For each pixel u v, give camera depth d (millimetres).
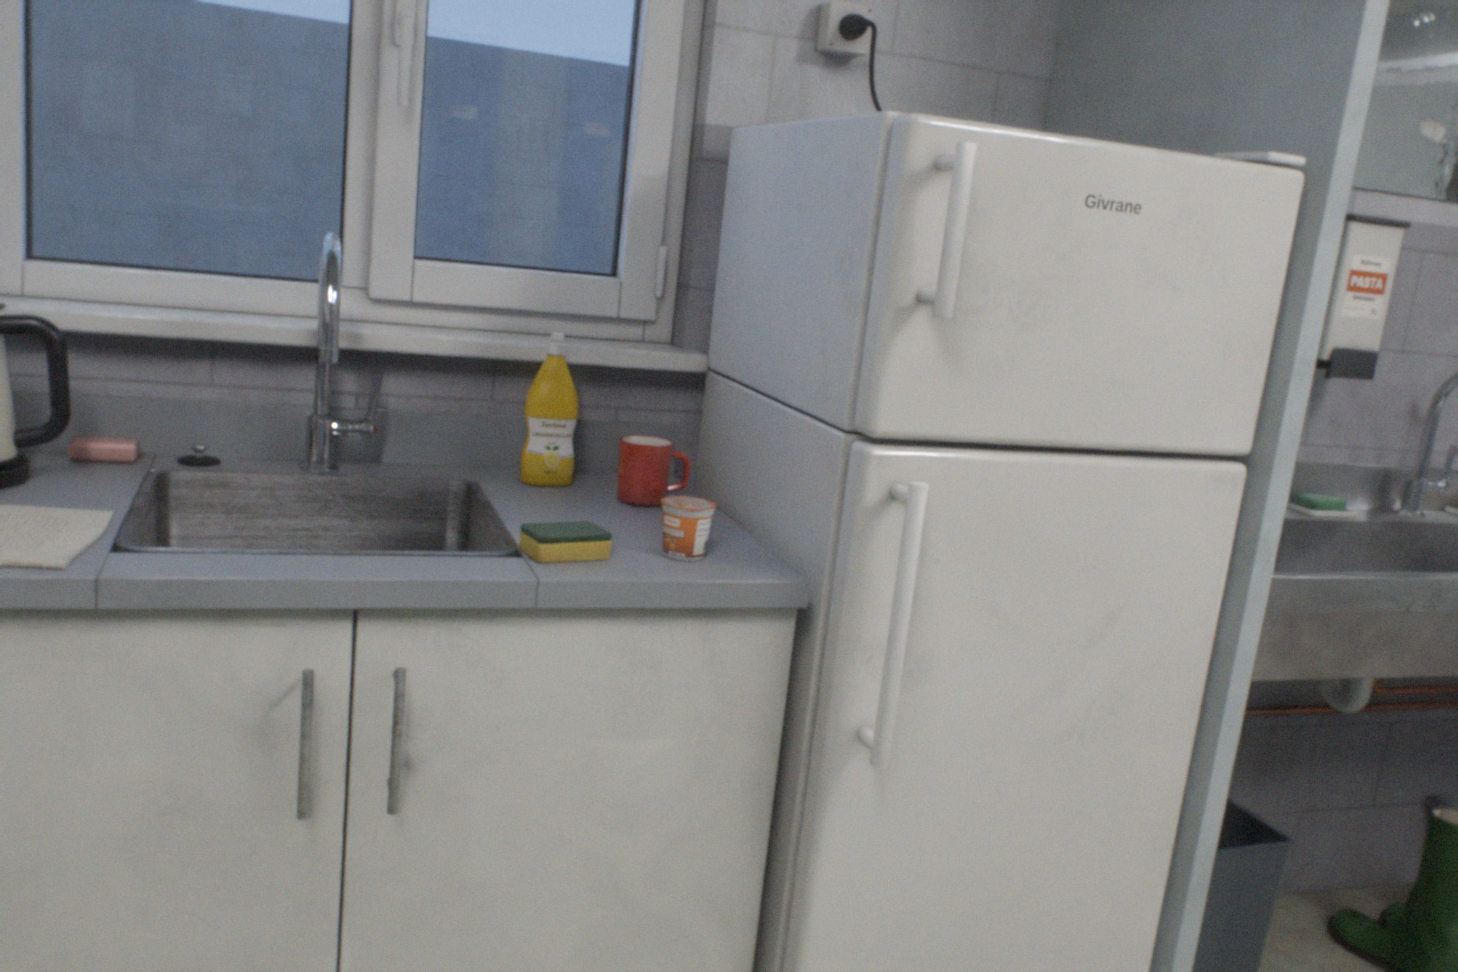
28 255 1744
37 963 1315
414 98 1813
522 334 1953
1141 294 1487
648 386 1993
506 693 1417
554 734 1448
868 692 1490
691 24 1940
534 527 1468
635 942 1547
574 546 1452
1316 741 2654
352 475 1759
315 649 1335
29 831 1282
